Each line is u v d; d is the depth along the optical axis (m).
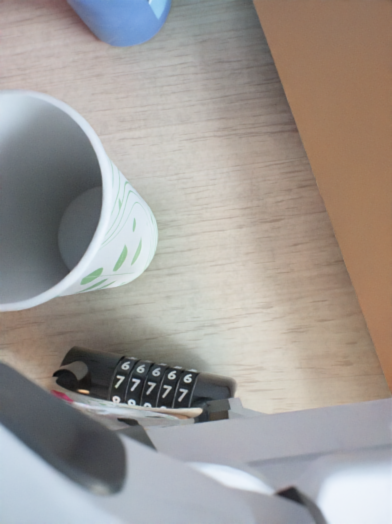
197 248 0.318
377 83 0.280
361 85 0.281
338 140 0.281
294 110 0.286
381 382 0.294
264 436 0.203
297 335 0.304
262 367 0.306
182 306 0.317
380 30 0.282
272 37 0.291
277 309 0.307
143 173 0.327
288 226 0.310
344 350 0.299
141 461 0.111
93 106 0.336
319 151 0.282
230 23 0.325
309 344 0.302
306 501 0.117
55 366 0.327
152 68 0.332
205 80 0.325
